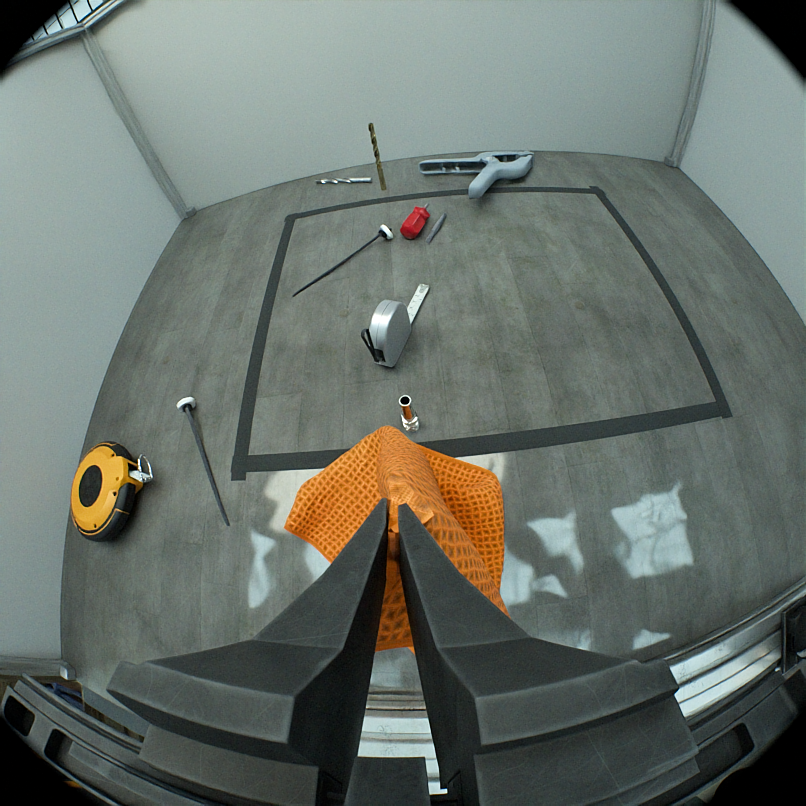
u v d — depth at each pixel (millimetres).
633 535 262
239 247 551
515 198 511
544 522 284
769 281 370
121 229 484
